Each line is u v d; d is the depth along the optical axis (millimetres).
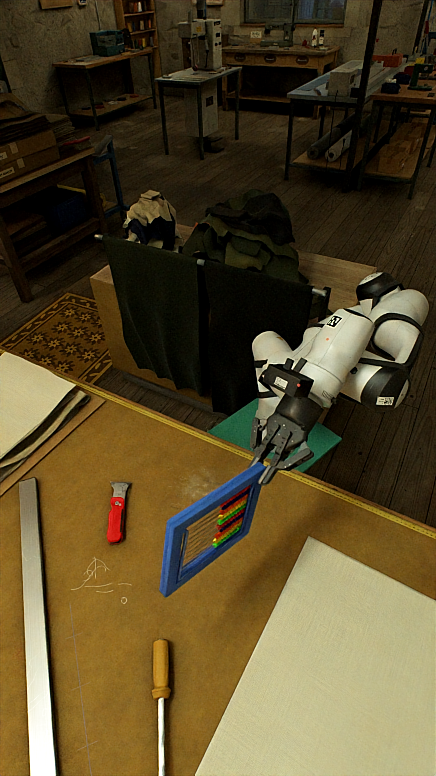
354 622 890
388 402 781
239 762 739
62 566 996
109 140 3771
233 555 1002
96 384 2618
